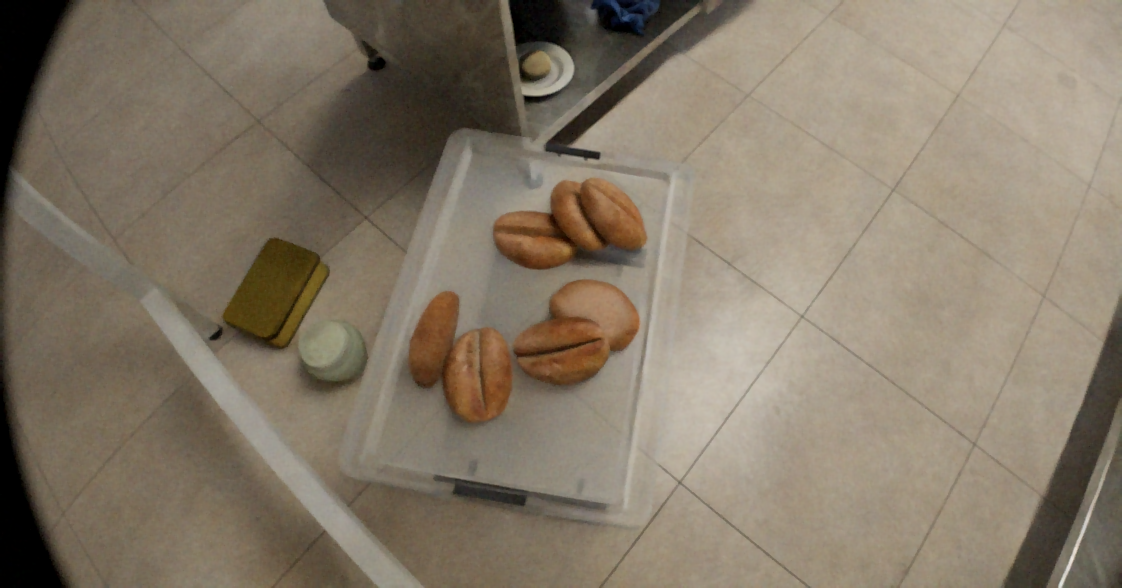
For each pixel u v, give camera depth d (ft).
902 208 4.168
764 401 3.490
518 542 3.062
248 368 3.327
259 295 3.310
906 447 3.432
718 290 3.779
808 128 4.416
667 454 3.317
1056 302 3.944
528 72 3.539
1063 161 4.526
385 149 4.053
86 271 3.488
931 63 4.858
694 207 4.035
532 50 3.558
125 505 2.921
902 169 4.323
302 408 3.260
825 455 3.380
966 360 3.700
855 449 3.407
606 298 2.498
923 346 3.719
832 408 3.502
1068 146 4.606
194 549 2.878
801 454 3.372
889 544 3.189
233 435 3.157
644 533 3.130
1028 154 4.514
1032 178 4.409
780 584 3.066
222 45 4.396
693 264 3.846
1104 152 4.627
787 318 3.732
